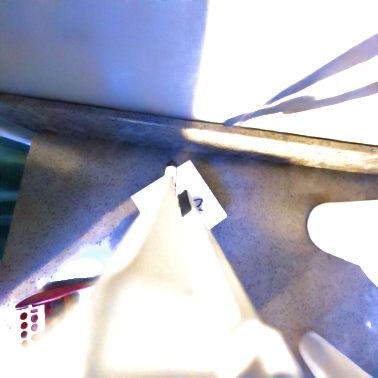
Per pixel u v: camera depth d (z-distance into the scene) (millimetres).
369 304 249
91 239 219
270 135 181
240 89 124
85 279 212
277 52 92
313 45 86
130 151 241
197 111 160
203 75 114
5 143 239
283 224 252
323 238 224
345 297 247
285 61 97
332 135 182
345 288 249
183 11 76
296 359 227
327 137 188
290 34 82
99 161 234
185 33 86
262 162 262
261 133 180
